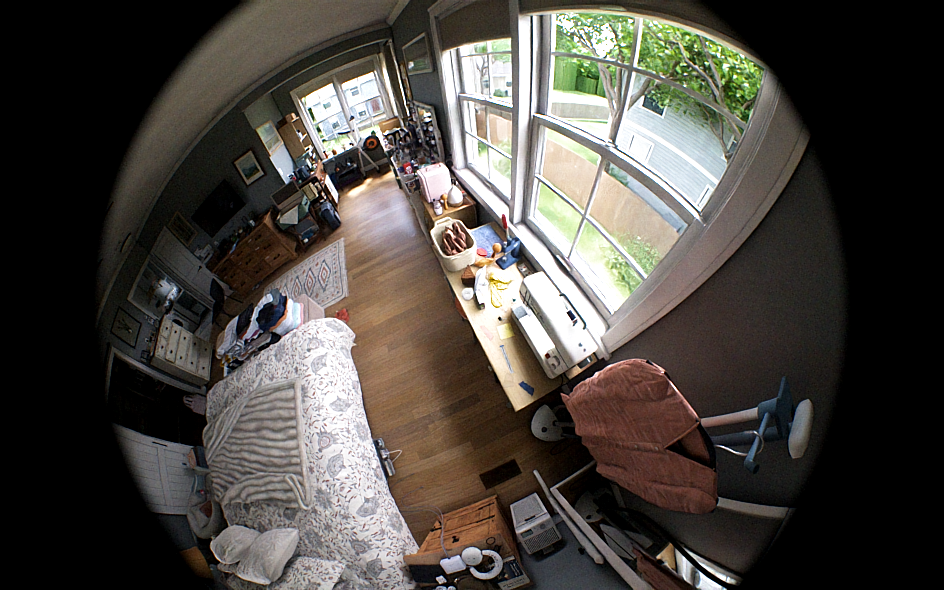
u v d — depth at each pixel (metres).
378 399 1.687
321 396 1.069
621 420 0.440
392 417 1.609
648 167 0.449
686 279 0.397
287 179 2.155
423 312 2.050
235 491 0.575
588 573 0.428
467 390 1.679
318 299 2.264
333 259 2.559
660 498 0.290
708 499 0.142
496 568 0.528
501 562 0.550
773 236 0.125
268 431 0.894
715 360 0.354
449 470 1.386
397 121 2.731
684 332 0.457
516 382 0.970
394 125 2.775
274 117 1.690
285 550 0.404
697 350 0.417
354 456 0.997
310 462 0.848
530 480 1.296
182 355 1.268
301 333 1.261
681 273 0.407
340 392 1.204
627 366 0.365
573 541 0.738
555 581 0.470
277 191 2.039
